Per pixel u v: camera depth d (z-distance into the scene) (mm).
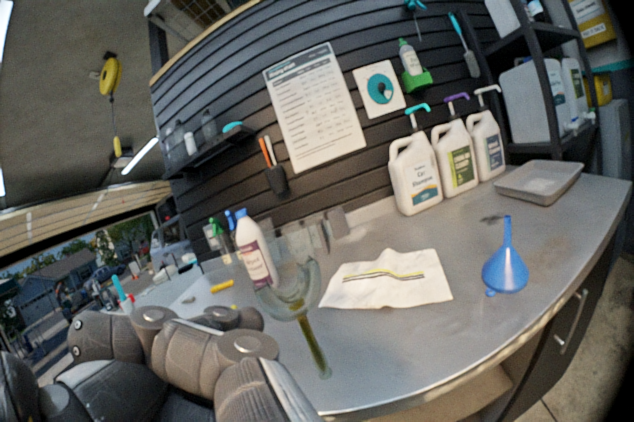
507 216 180
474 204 437
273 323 377
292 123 715
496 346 122
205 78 735
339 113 680
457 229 385
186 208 875
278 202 792
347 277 406
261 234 516
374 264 422
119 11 511
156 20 548
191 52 717
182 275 1114
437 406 306
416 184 568
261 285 503
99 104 1005
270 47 671
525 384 160
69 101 697
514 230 248
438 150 551
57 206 1324
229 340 54
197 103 763
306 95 685
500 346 118
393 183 649
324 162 733
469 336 160
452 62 564
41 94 414
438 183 558
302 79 675
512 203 320
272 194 789
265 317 407
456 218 431
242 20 669
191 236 901
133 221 10437
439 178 594
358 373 203
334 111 682
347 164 721
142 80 1173
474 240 313
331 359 243
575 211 131
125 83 1056
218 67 717
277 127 734
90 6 337
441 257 334
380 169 703
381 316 282
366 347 238
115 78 740
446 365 149
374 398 161
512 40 298
